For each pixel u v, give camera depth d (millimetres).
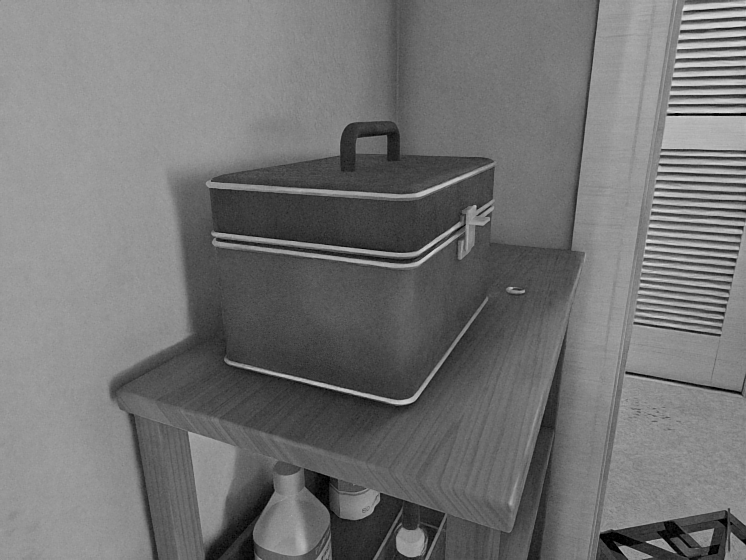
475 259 473
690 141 1960
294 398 367
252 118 516
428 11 777
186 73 432
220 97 472
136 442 432
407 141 848
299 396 369
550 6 709
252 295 377
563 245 791
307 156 616
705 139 1938
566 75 724
